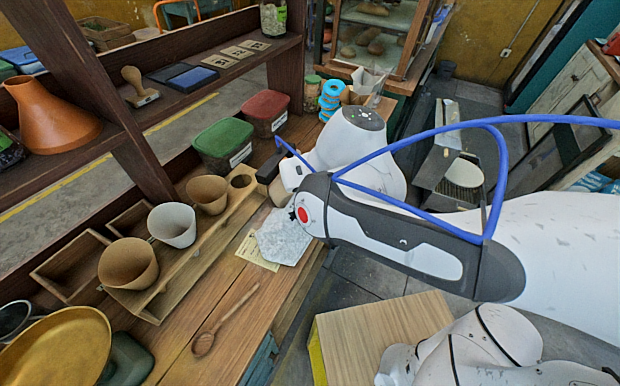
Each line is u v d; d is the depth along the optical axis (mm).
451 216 209
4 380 350
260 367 759
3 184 351
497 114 2828
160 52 608
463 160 1817
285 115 1013
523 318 403
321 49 1351
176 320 544
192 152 833
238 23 791
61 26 321
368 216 244
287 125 1070
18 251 1485
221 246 661
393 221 225
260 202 768
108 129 448
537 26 2739
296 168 438
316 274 1350
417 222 213
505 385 303
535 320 1348
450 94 3119
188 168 846
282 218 649
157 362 493
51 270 554
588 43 2098
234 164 827
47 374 367
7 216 1643
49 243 561
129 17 2700
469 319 423
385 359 643
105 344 393
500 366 324
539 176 1351
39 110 374
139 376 460
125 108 431
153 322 513
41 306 516
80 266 607
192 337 527
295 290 957
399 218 223
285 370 1152
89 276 592
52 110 383
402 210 235
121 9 2608
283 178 433
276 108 936
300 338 1242
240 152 826
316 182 300
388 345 685
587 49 2060
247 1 4080
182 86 542
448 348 386
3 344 502
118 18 2616
